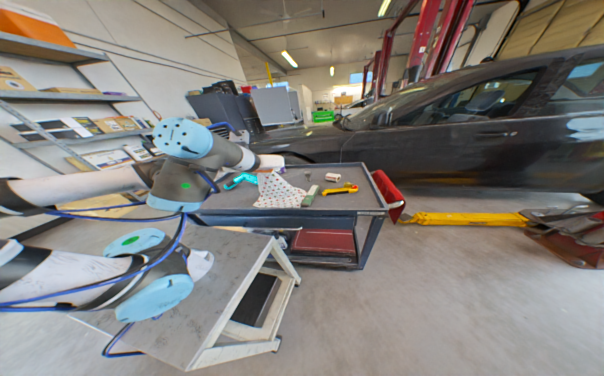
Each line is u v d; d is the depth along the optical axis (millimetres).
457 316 749
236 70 5103
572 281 843
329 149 1328
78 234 1579
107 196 1779
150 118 2664
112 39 2215
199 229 582
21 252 155
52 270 166
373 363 636
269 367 650
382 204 490
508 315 737
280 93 3844
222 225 606
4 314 930
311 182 723
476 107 1241
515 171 1160
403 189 1852
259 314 601
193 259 394
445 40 2236
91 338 789
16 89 1326
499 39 5240
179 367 261
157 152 2303
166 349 283
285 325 772
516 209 1384
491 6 5113
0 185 168
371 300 840
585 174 1088
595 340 643
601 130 901
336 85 11436
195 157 192
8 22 1298
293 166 898
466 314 753
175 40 3114
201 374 648
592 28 3363
